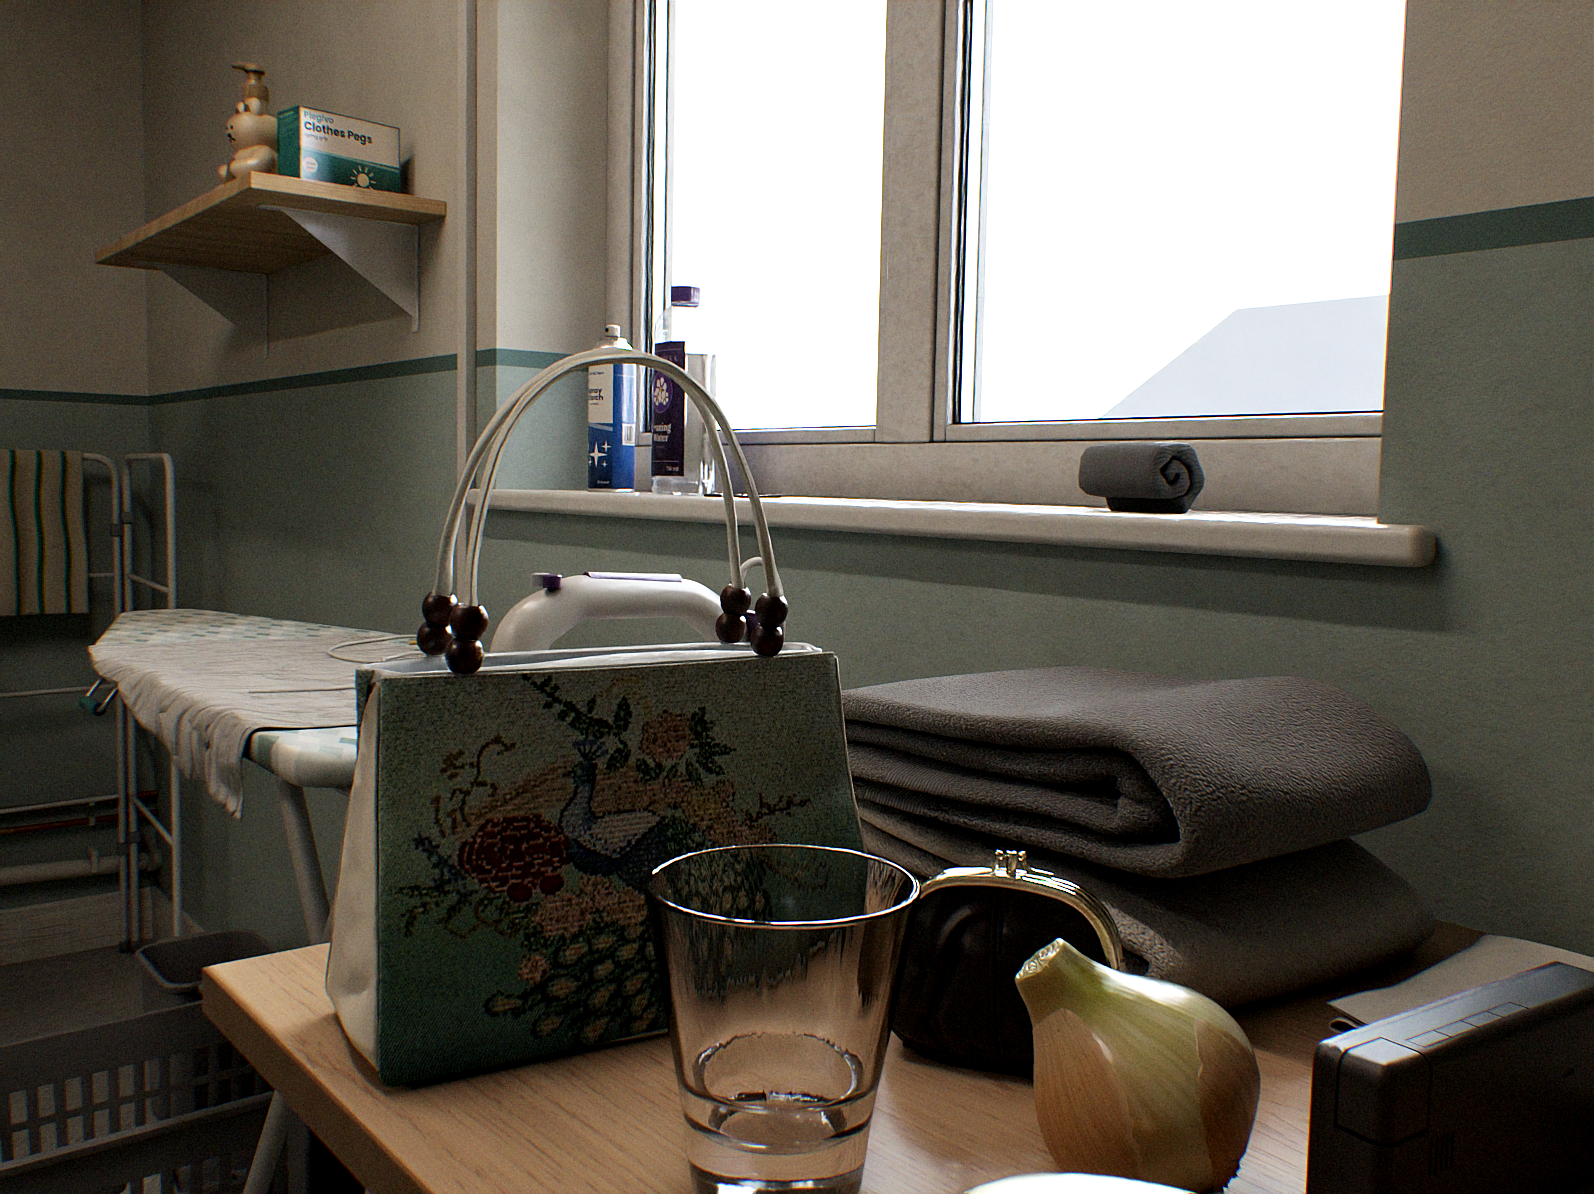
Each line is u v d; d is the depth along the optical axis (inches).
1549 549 30.22
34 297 116.73
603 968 23.44
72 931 121.80
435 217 73.75
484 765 22.78
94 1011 108.83
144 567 123.81
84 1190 66.55
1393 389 32.87
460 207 70.68
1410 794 28.36
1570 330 29.73
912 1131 20.70
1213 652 37.04
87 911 122.45
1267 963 25.74
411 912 21.98
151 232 81.64
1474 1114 17.45
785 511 49.83
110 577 122.11
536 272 70.51
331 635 64.53
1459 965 26.28
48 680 119.62
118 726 120.54
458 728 22.57
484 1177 19.09
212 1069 84.25
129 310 121.43
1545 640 30.35
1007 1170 19.59
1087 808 25.90
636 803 24.04
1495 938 27.77
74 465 116.18
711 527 55.22
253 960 27.35
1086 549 40.32
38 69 115.64
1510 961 26.43
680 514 55.19
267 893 101.24
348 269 84.63
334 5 84.95
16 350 116.19
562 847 23.25
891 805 29.56
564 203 71.21
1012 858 22.86
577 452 72.79
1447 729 32.13
